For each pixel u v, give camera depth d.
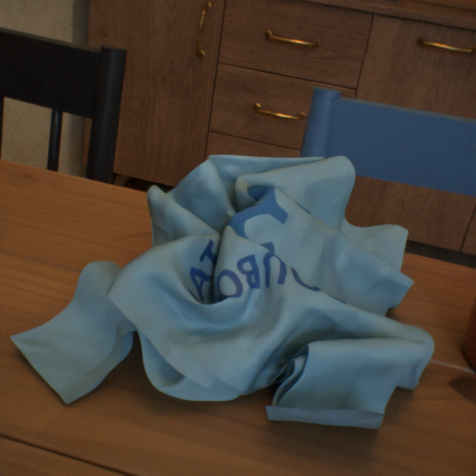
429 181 0.599
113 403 0.315
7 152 1.602
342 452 0.306
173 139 1.834
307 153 0.598
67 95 0.646
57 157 0.678
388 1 1.653
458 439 0.325
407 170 0.598
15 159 1.650
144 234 0.476
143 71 1.773
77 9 1.805
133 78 1.788
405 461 0.307
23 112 1.636
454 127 0.575
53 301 0.385
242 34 1.667
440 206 1.724
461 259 2.165
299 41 1.598
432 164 0.592
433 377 0.369
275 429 0.314
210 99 1.759
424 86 1.610
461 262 2.145
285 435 0.311
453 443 0.322
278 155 1.776
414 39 1.571
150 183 2.382
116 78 0.622
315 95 0.585
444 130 0.577
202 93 1.757
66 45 0.627
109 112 0.631
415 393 0.353
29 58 0.645
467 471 0.306
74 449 0.286
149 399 0.321
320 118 0.586
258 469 0.290
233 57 1.697
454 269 0.494
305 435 0.313
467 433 0.330
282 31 1.639
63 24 1.743
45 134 1.785
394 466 0.303
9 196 0.502
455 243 1.755
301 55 1.652
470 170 0.589
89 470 0.277
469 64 1.564
